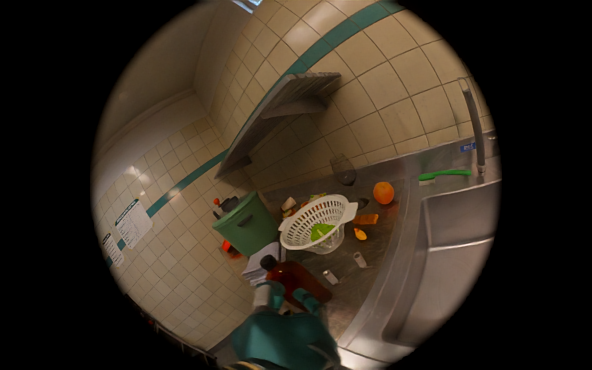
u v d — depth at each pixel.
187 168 1.141
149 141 0.906
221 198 1.299
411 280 0.263
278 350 0.054
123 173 0.698
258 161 1.223
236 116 1.044
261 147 1.087
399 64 0.312
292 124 0.787
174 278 0.841
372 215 0.475
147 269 0.688
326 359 0.051
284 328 0.075
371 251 0.370
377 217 0.467
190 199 1.120
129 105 0.586
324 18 0.322
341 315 0.244
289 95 0.402
